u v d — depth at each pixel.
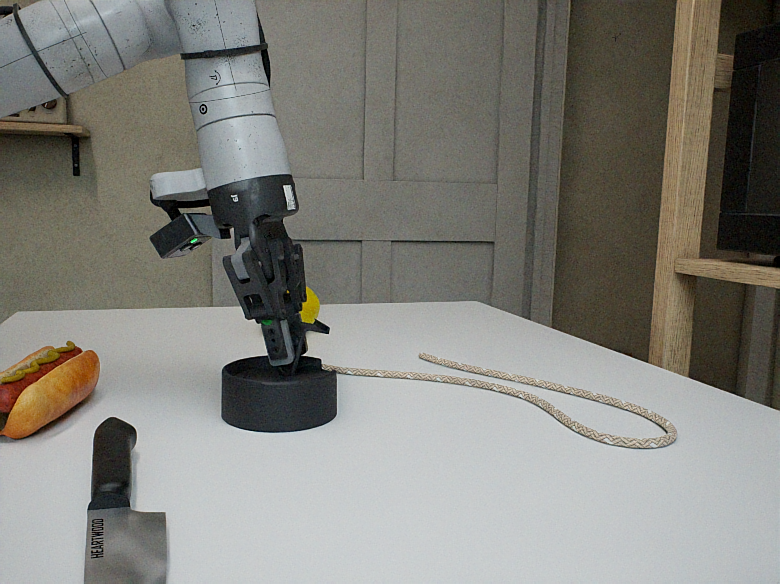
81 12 0.526
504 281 2.191
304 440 0.542
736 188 0.836
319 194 2.018
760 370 1.283
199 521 0.404
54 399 0.541
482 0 2.060
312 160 2.013
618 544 0.389
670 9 2.421
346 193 2.036
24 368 0.576
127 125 1.985
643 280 2.550
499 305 2.199
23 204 1.939
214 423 0.577
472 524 0.408
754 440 0.567
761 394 1.281
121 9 0.534
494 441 0.550
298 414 0.560
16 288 1.964
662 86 2.456
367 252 2.076
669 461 0.516
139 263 2.048
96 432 0.484
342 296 2.092
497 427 0.584
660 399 0.680
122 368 0.748
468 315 1.146
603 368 0.802
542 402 0.637
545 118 2.182
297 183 1.999
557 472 0.490
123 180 2.003
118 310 1.111
